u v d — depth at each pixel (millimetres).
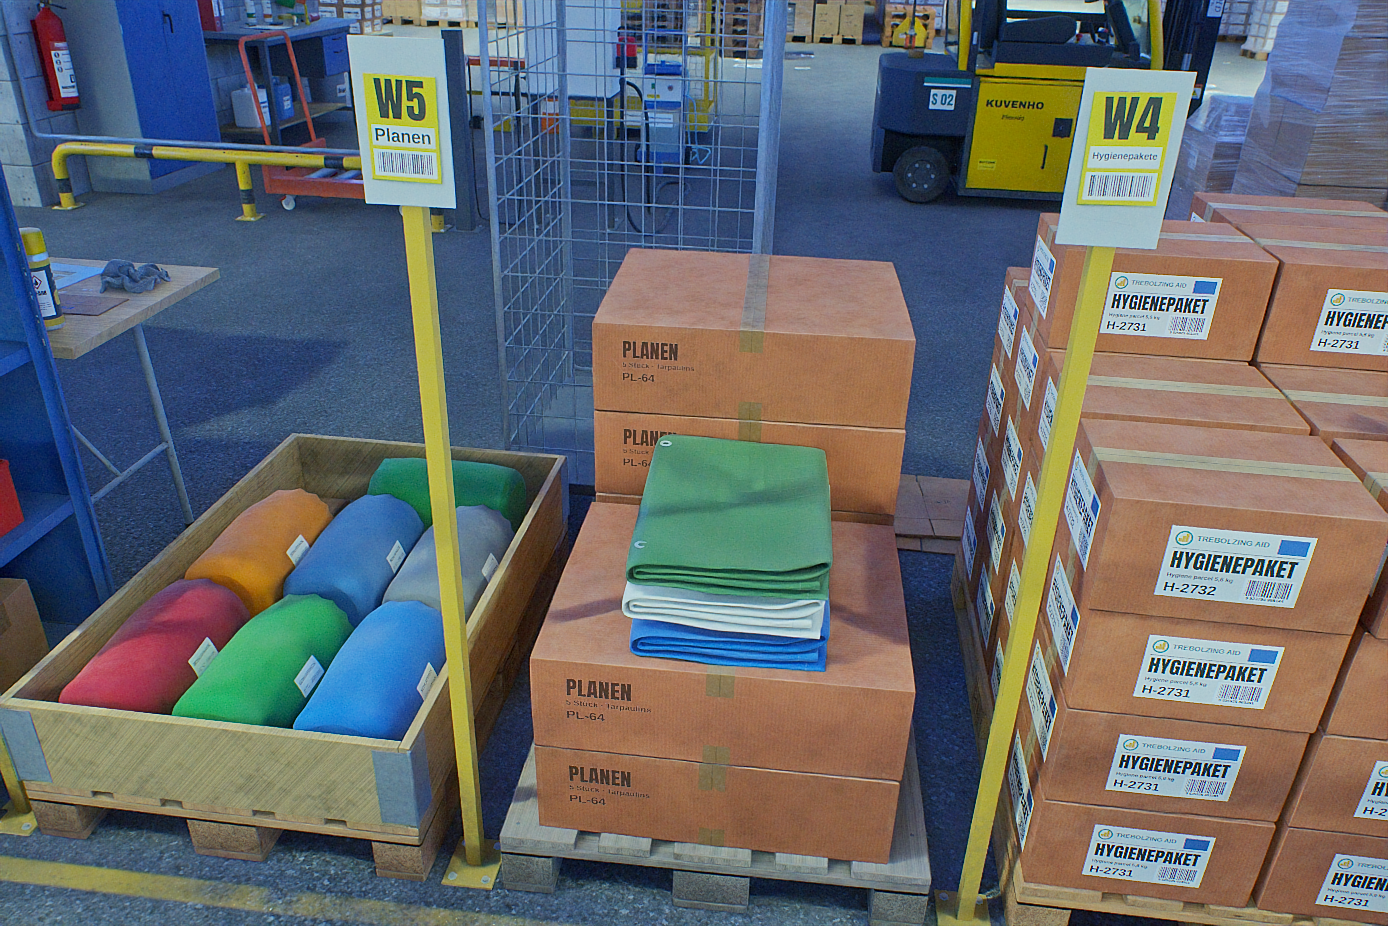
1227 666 1641
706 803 1908
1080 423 1770
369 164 1460
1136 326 2025
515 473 2826
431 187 1465
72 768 2013
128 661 2053
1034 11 7639
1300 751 1706
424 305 1550
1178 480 1578
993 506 2481
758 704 1793
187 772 1979
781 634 1757
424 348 1582
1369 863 1784
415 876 2032
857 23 17426
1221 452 1670
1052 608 1866
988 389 2692
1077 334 1458
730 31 15122
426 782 1990
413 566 2403
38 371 2180
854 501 2267
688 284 2375
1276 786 1743
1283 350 2015
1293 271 1947
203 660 2164
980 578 2601
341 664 2075
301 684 2104
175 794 2010
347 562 2402
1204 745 1719
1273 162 4879
